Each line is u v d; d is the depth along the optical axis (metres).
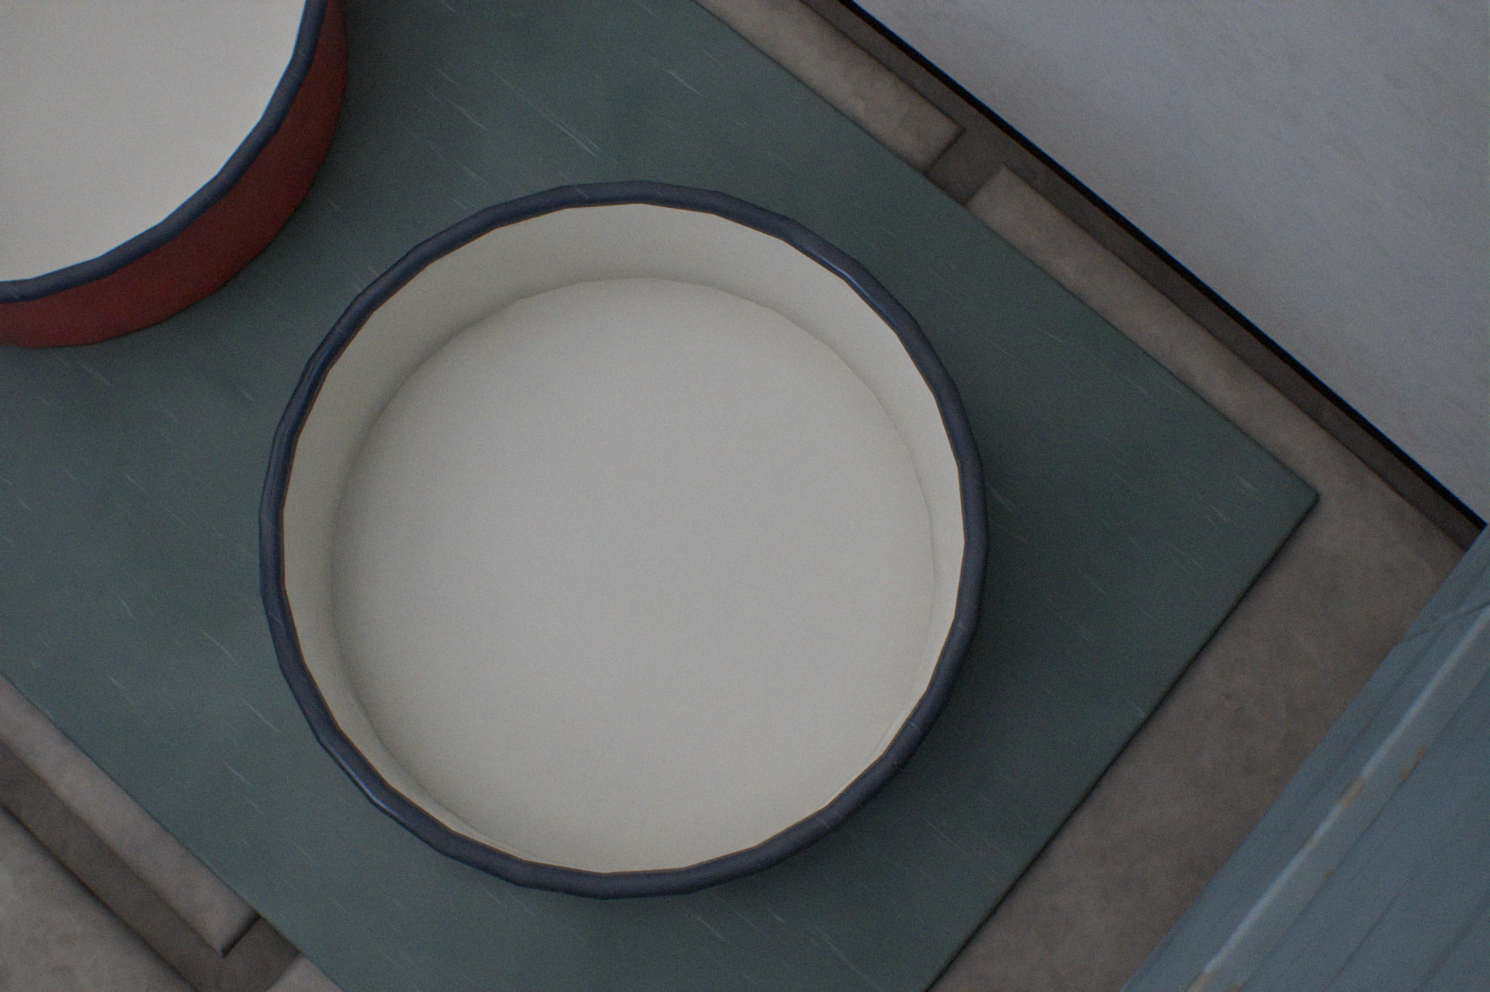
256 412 0.513
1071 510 0.509
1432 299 0.442
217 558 0.505
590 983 0.485
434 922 0.488
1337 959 0.295
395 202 0.524
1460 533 0.521
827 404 0.509
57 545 0.505
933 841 0.493
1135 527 0.509
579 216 0.474
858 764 0.491
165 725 0.497
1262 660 0.508
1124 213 0.528
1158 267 0.534
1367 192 0.426
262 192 0.491
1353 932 0.298
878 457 0.506
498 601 0.499
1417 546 0.514
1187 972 0.346
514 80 0.531
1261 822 0.389
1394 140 0.400
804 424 0.508
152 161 0.521
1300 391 0.528
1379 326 0.472
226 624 0.502
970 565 0.448
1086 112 0.495
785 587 0.500
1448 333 0.449
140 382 0.514
